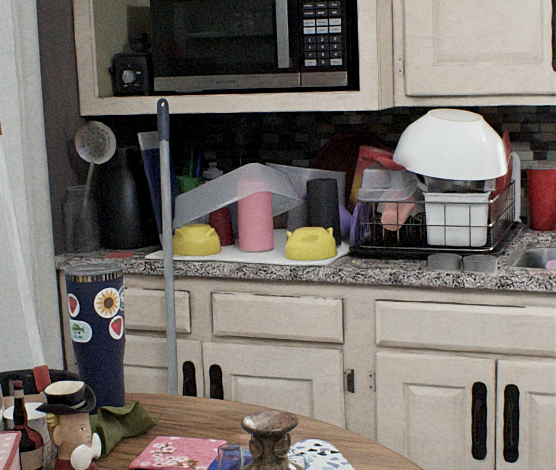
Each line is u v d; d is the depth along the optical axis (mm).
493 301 2225
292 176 2861
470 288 2237
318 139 2936
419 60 2450
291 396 2416
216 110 2535
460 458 2304
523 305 2202
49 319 2551
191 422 1760
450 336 2254
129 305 2519
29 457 1479
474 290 2235
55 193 2582
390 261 2359
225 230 2597
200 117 3052
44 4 2504
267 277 2374
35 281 2501
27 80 2433
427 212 2353
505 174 2489
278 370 2414
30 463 1482
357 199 2402
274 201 2598
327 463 1530
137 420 1690
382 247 2386
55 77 2563
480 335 2229
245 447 1638
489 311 2214
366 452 1598
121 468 1569
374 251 2372
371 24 2359
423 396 2302
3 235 2501
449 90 2439
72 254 2590
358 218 2425
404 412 2327
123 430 1653
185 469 1533
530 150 2735
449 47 2420
